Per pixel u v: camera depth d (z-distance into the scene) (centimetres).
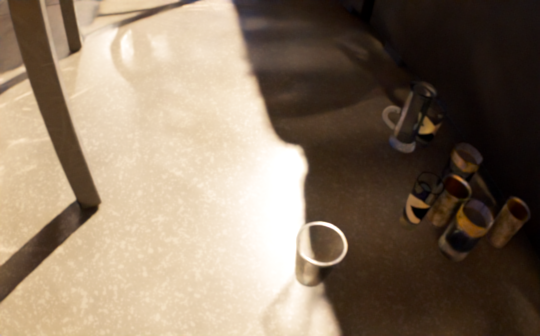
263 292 39.3
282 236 44.6
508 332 36.7
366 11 87.3
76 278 37.3
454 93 58.4
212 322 36.3
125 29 78.0
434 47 62.0
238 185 49.4
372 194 50.7
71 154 37.3
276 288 39.8
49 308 34.1
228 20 84.1
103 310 35.3
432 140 60.7
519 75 42.8
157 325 35.2
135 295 37.2
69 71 64.8
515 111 44.7
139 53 70.6
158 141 53.6
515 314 38.5
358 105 64.9
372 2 85.6
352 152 56.2
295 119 60.2
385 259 43.6
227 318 36.8
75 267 38.2
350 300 39.5
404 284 41.3
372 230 46.5
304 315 37.8
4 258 37.0
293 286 40.2
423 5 62.9
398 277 41.9
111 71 65.5
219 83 65.1
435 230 47.3
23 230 40.2
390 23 75.8
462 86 56.0
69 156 37.4
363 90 68.6
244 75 67.7
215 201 47.2
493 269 43.3
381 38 86.9
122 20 81.4
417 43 67.2
